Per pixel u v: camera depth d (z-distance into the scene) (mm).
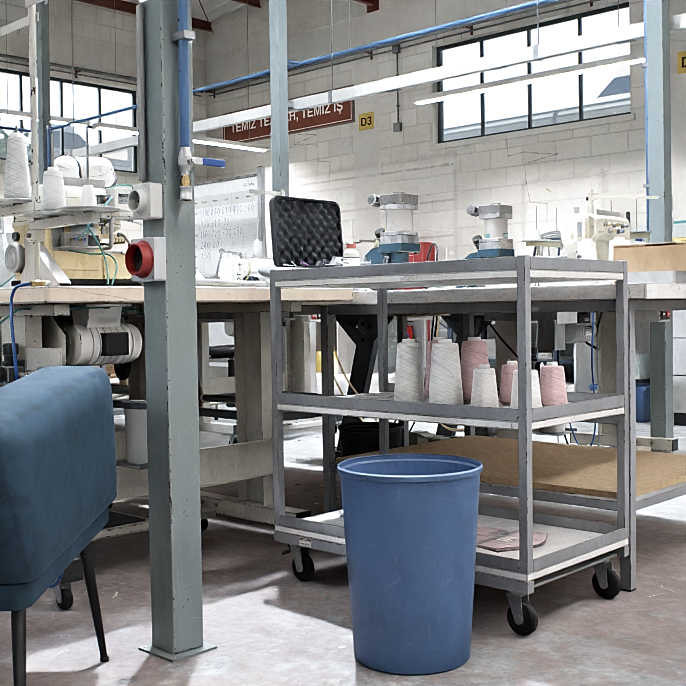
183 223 2106
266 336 3083
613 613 2354
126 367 3110
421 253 11150
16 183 2474
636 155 9575
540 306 2688
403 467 2223
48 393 1734
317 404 2576
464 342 2578
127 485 2719
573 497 2636
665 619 2300
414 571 1955
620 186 9701
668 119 4710
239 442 3165
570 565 2279
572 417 2278
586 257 3353
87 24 12626
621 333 2450
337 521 2725
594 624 2275
